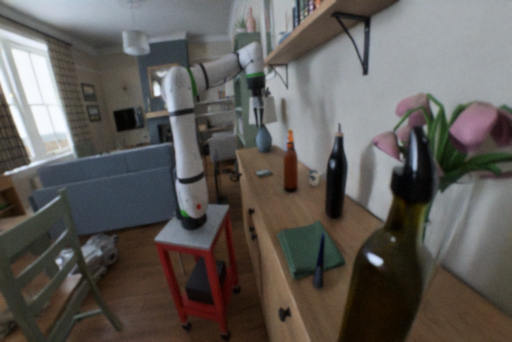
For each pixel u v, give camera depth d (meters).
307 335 0.281
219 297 0.836
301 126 1.112
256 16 1.858
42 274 1.389
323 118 0.849
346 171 0.517
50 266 0.887
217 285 0.818
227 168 3.857
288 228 0.563
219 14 3.640
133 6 2.755
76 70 3.459
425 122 0.259
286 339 0.483
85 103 3.707
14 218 0.844
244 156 1.370
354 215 0.575
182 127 0.598
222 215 0.963
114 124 4.715
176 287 0.904
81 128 3.430
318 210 0.633
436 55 0.335
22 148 2.195
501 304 0.261
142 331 0.996
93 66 4.035
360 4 0.418
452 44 0.303
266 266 0.706
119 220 1.888
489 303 0.264
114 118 4.607
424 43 0.355
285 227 0.569
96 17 2.822
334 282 0.366
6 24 2.103
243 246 1.699
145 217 1.960
